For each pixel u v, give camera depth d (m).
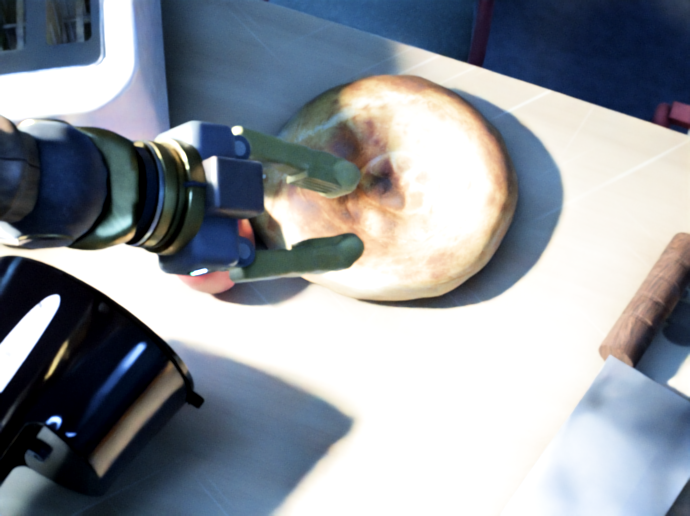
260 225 1.388
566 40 2.049
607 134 1.466
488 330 1.369
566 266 1.399
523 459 1.312
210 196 0.964
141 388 1.214
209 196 0.965
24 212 0.902
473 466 1.309
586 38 2.030
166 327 1.371
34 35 1.273
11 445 1.270
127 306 1.381
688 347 1.360
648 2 1.926
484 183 1.389
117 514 1.289
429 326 1.371
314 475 1.306
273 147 1.038
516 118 1.474
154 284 1.391
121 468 1.230
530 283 1.391
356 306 1.380
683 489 1.297
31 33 1.274
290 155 1.047
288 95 1.487
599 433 1.301
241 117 1.475
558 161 1.451
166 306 1.381
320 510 1.291
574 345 1.362
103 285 1.391
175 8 1.537
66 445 1.183
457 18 2.336
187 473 1.306
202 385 1.345
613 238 1.412
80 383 1.187
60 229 0.918
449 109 1.423
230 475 1.306
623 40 2.003
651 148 1.458
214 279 1.342
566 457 1.291
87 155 0.922
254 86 1.492
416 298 1.384
